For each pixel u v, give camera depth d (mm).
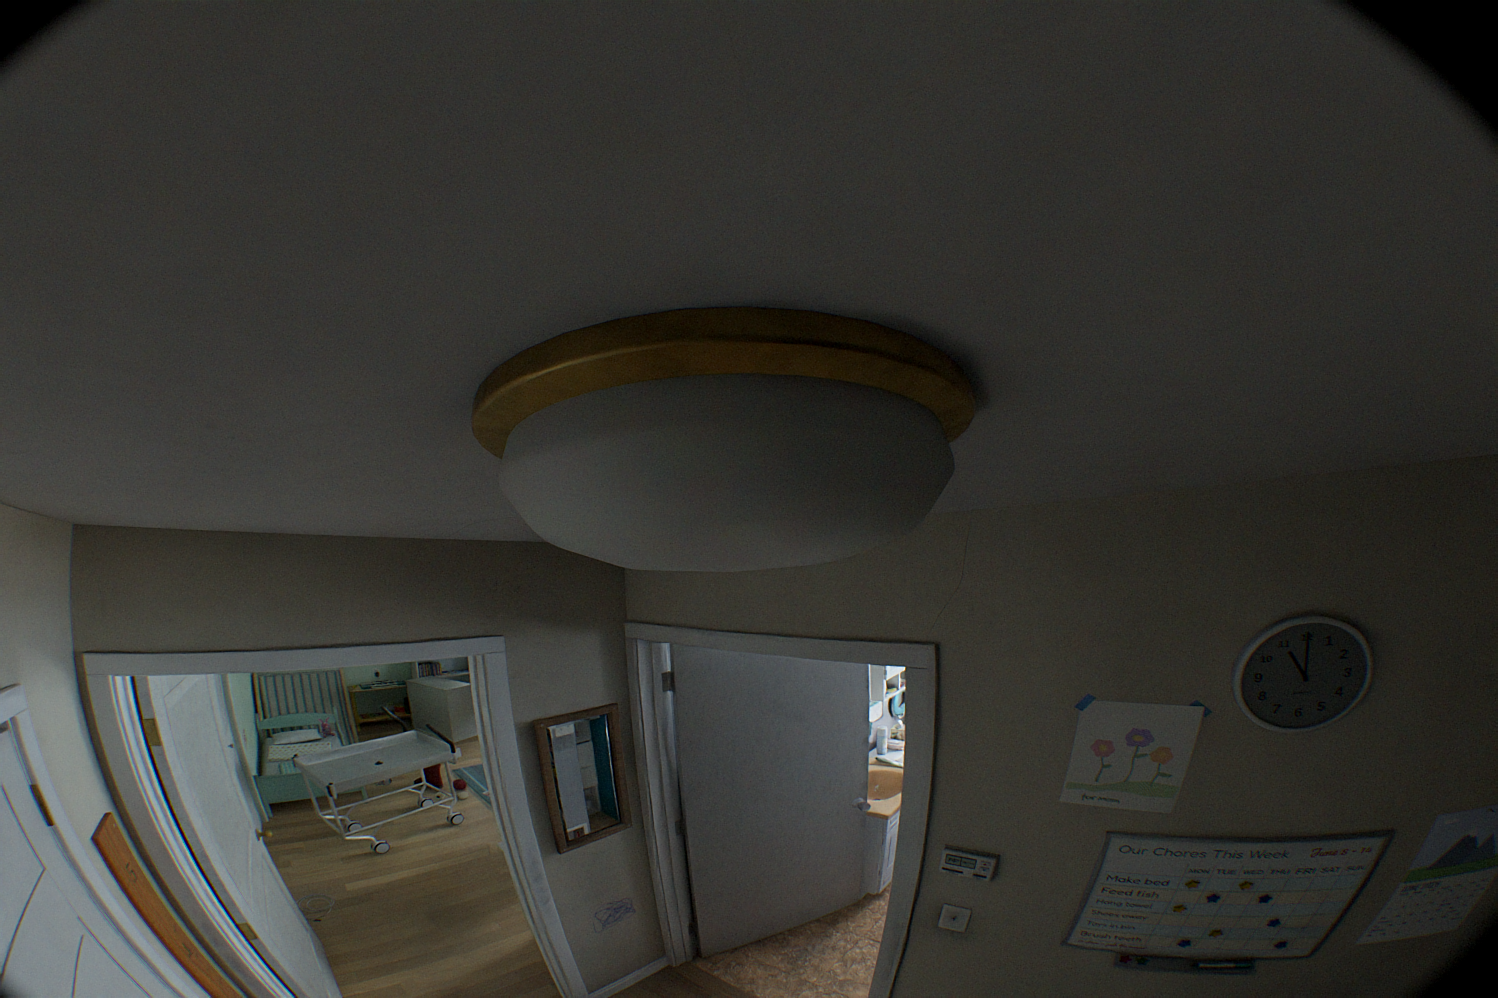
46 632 369
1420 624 277
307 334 135
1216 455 359
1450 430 157
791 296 145
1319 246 61
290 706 3427
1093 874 539
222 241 73
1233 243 77
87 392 121
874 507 193
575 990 945
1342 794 292
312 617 865
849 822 1727
